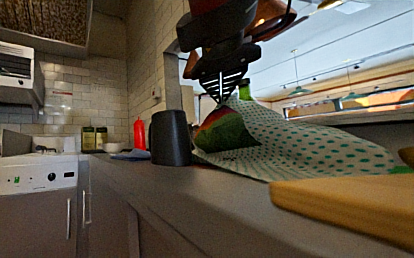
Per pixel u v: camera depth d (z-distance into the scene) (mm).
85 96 1561
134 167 268
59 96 1468
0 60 1077
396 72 4683
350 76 5240
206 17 225
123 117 1680
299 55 3617
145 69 1323
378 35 3433
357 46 3725
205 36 245
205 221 103
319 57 4025
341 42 3521
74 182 761
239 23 221
